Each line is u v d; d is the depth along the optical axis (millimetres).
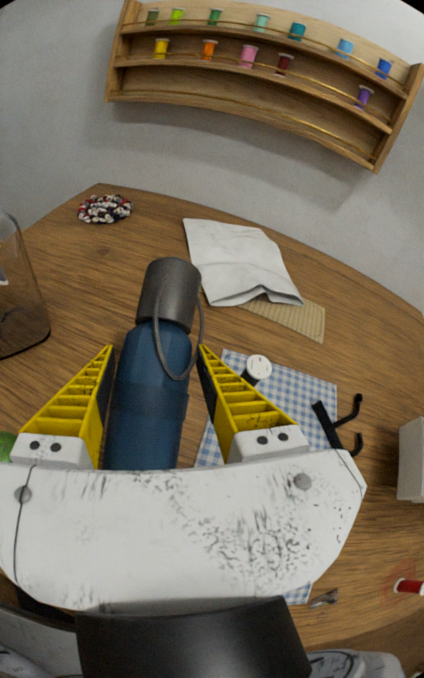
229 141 388
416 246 406
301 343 346
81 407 96
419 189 306
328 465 71
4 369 232
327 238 496
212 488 62
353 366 345
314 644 102
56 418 86
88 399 103
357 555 185
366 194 377
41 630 110
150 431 134
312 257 494
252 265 399
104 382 122
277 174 419
